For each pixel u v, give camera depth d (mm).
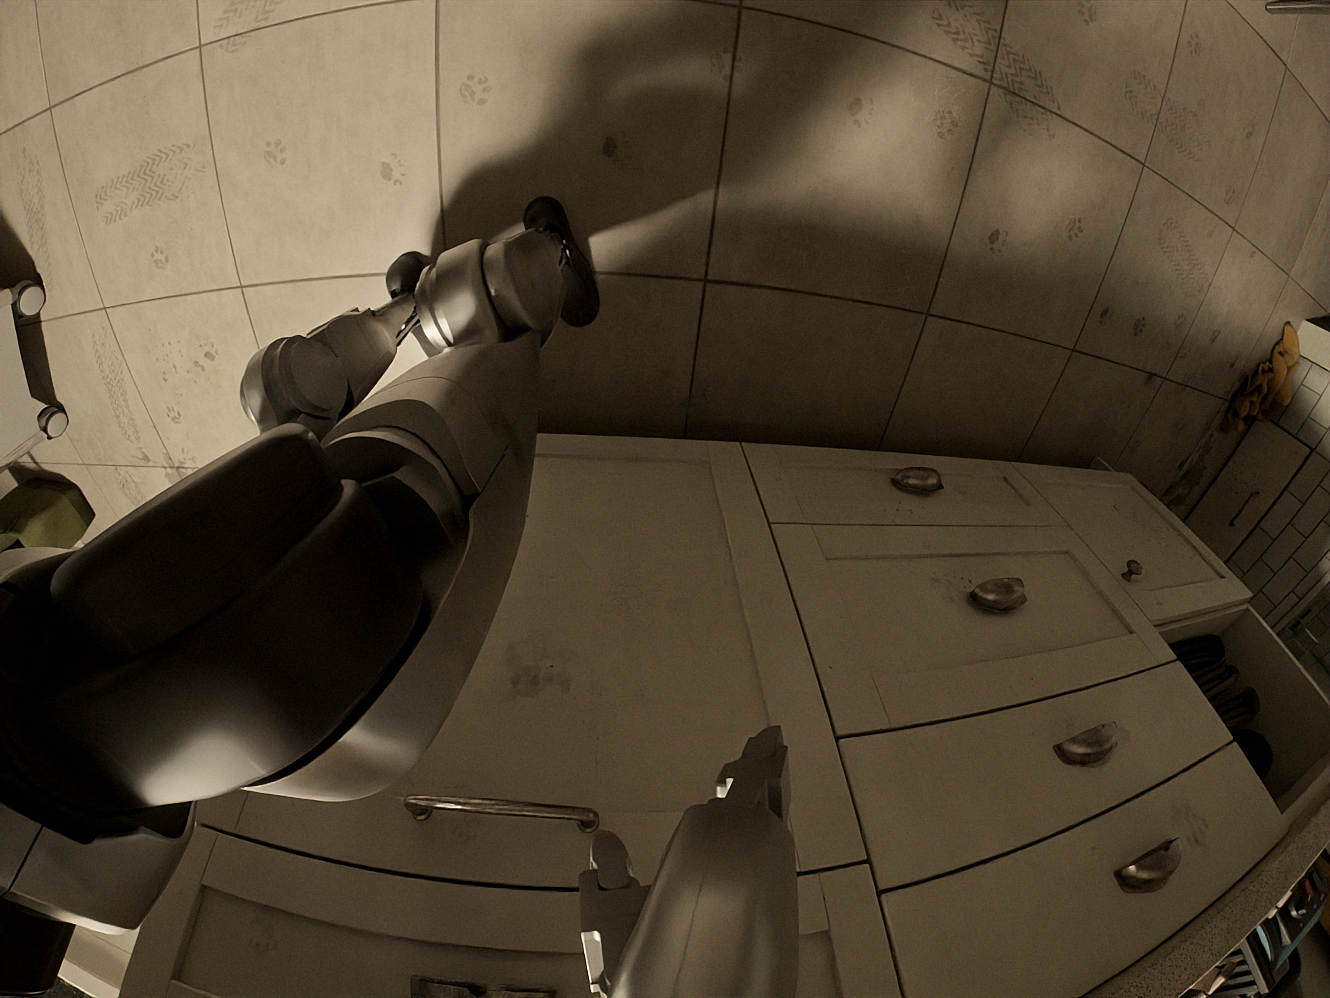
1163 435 927
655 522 589
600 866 143
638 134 548
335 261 606
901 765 346
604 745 357
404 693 116
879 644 462
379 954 202
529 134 535
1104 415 878
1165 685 398
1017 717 380
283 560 90
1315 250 557
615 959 94
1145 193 560
